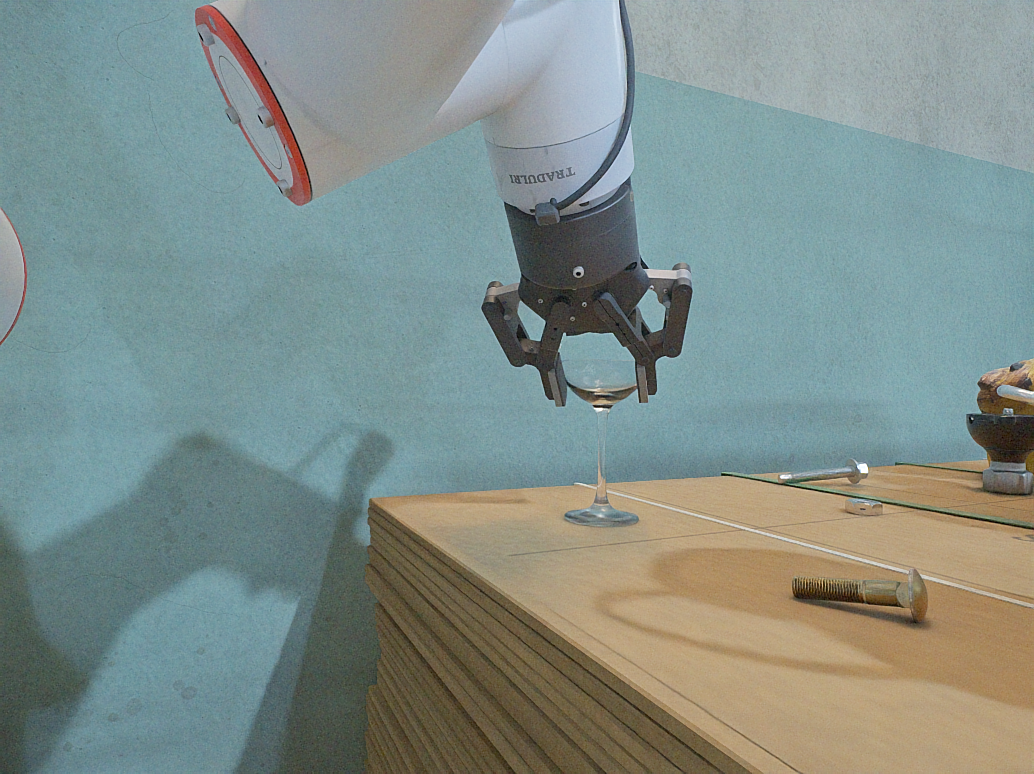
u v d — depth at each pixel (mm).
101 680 594
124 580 601
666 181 855
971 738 192
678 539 440
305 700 668
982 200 1137
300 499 666
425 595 438
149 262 608
